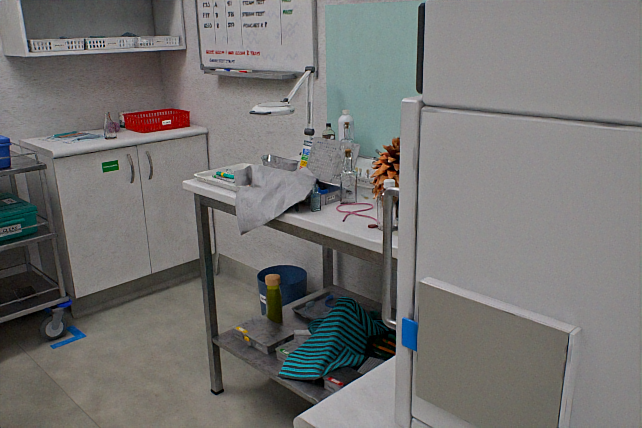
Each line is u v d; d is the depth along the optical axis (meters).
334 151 1.914
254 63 2.823
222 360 2.602
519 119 0.545
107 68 3.231
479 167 0.586
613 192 0.499
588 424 0.566
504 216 0.579
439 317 0.645
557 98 0.515
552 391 0.566
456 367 0.644
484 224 0.597
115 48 2.937
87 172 2.830
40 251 3.148
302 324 2.362
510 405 0.604
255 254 3.204
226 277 3.449
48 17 2.955
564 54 0.502
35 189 2.974
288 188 1.809
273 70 2.732
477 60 0.561
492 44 0.547
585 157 0.509
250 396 2.345
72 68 3.099
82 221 2.862
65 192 2.774
